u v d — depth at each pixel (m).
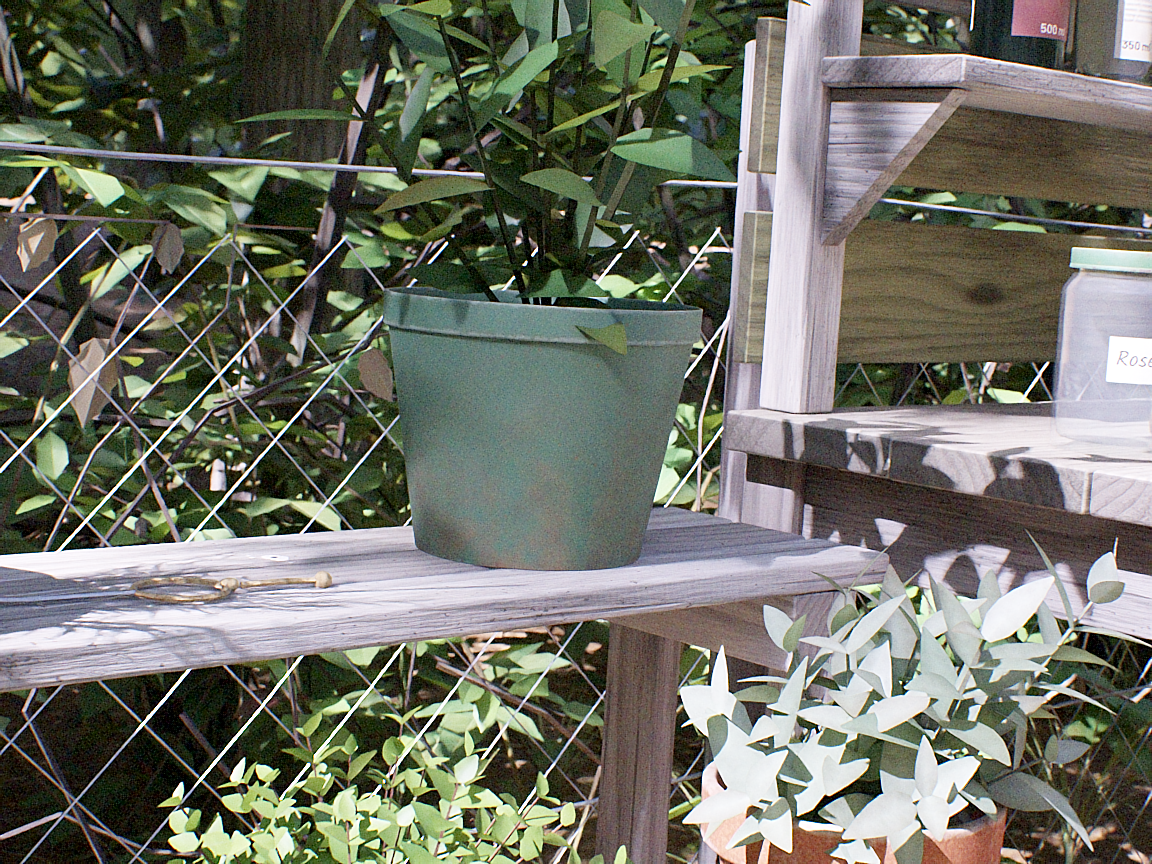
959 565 1.177
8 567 0.907
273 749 2.476
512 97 0.922
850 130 1.235
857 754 0.884
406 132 0.959
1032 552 1.138
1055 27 1.251
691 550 1.089
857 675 0.893
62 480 1.929
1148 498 1.035
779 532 1.159
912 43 1.351
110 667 0.781
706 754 1.471
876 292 1.357
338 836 0.697
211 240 2.406
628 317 0.961
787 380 1.269
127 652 0.785
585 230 0.947
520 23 0.967
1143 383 1.123
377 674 2.460
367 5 2.482
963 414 1.347
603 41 0.822
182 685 2.491
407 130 0.960
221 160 1.146
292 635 0.839
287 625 0.836
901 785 0.878
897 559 1.213
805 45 1.249
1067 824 2.830
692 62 2.421
